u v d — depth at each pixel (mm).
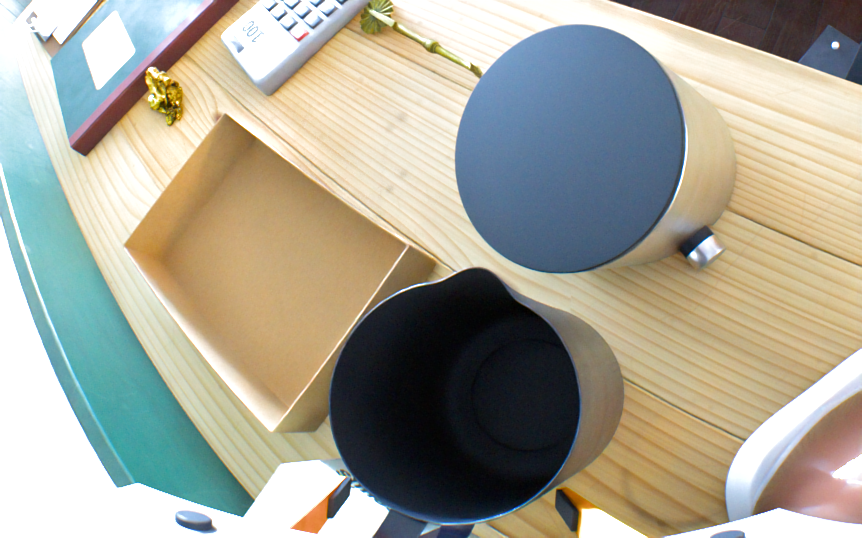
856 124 263
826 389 176
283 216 370
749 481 159
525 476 208
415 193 349
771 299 226
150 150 467
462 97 386
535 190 232
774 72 307
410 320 207
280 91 455
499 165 250
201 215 395
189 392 296
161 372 311
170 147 460
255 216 378
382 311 184
